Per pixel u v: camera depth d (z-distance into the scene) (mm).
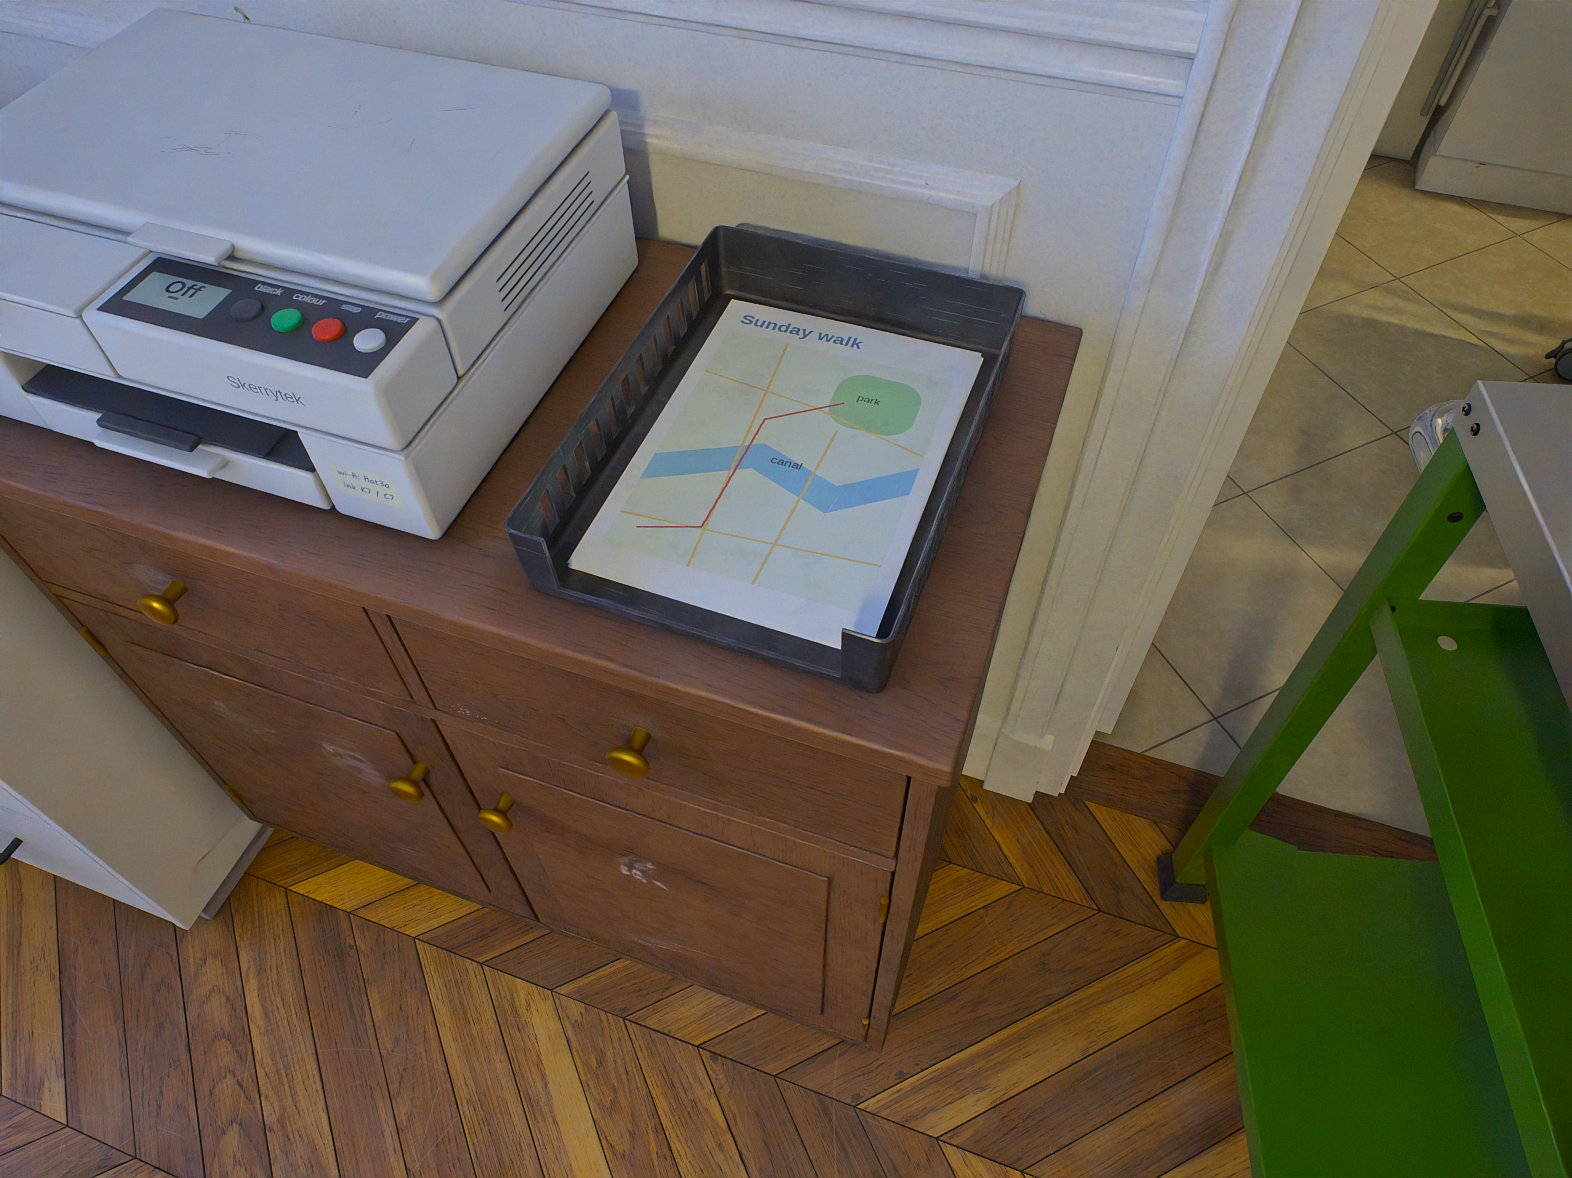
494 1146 1238
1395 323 2105
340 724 963
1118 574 1119
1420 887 1246
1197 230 799
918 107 819
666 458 778
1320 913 1229
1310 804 1482
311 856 1461
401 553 743
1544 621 673
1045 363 852
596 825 932
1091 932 1379
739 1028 1313
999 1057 1288
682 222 971
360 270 670
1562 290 2158
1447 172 2337
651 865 960
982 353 855
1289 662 1625
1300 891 1245
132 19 1022
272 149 752
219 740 1129
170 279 697
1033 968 1352
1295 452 1895
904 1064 1285
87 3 1026
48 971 1371
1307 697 1027
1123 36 709
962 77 790
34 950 1388
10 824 1199
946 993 1335
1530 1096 673
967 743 1207
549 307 800
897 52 779
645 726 758
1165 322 866
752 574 711
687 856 913
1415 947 1204
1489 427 746
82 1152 1242
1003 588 716
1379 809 1476
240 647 914
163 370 695
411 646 792
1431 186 2370
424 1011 1332
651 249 954
